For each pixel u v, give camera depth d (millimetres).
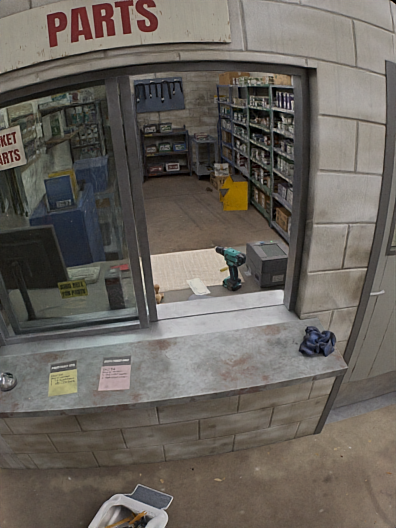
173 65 853
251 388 1166
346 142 961
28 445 1814
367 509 1516
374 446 1846
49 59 742
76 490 1870
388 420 1975
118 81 904
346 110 888
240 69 866
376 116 891
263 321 1425
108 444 1840
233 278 1712
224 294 1728
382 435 1895
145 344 1381
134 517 1683
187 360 1290
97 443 1827
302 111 954
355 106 876
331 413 2118
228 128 5597
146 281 1362
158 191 6071
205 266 1955
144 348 1363
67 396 1195
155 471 1955
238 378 1195
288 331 1360
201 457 2005
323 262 1251
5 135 940
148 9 674
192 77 5823
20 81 779
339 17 668
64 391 1213
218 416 1767
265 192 4416
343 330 1482
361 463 1774
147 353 1339
